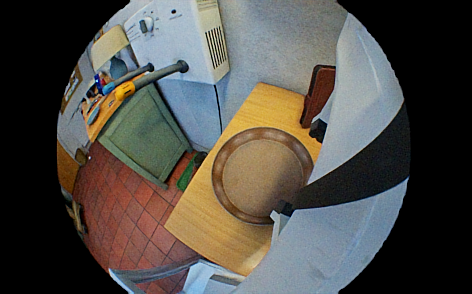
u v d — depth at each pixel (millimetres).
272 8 188
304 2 132
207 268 634
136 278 180
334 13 110
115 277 99
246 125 321
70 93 742
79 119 1153
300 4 144
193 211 240
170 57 340
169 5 170
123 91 218
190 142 1180
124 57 579
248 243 201
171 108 856
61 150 809
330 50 206
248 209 227
